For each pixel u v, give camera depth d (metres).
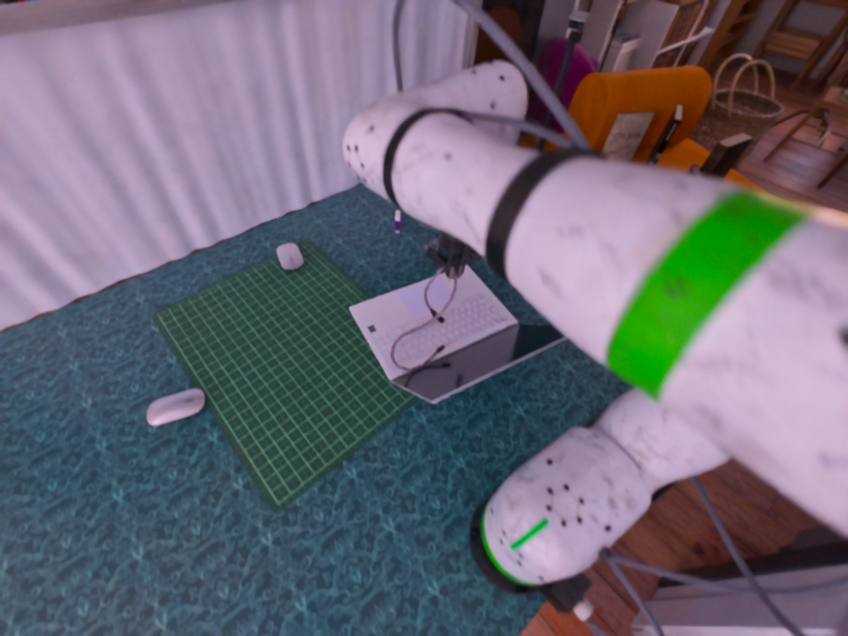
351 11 0.950
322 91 1.031
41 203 0.798
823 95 2.578
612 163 0.237
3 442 0.735
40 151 0.749
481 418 0.793
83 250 0.904
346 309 0.960
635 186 0.210
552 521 0.445
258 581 0.610
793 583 0.780
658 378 0.198
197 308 0.948
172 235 1.011
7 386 0.807
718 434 0.186
